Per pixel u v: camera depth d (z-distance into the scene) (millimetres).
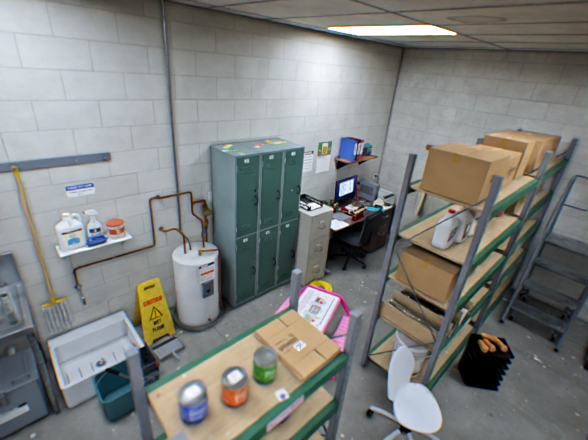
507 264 3815
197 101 2957
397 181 5417
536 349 3475
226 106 3176
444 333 2363
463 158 2058
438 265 2397
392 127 5257
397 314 2705
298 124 3923
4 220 2302
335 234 4548
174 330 3266
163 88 2716
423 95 4771
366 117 4818
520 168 2705
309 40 3581
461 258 2242
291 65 3535
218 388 1384
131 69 2505
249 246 3453
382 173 5596
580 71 3481
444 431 2588
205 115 3059
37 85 2164
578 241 3718
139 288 2992
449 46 4105
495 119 4166
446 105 4567
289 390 1402
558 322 3530
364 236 4247
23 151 2237
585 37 2487
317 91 3942
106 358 2914
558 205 3443
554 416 2783
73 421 2431
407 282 2587
